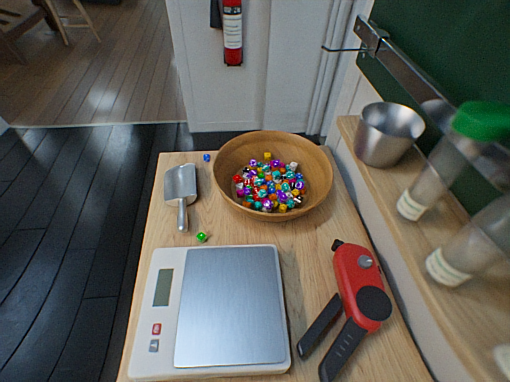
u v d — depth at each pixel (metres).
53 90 2.612
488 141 0.224
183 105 2.496
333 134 0.764
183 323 0.420
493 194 0.305
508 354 0.226
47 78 2.749
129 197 1.784
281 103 2.049
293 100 2.040
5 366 1.214
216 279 0.466
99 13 3.995
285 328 0.425
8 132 2.182
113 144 2.122
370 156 0.373
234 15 1.531
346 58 1.761
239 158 0.697
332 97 1.968
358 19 0.512
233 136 2.224
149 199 1.777
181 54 1.774
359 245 0.530
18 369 1.202
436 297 0.269
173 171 0.698
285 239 0.580
